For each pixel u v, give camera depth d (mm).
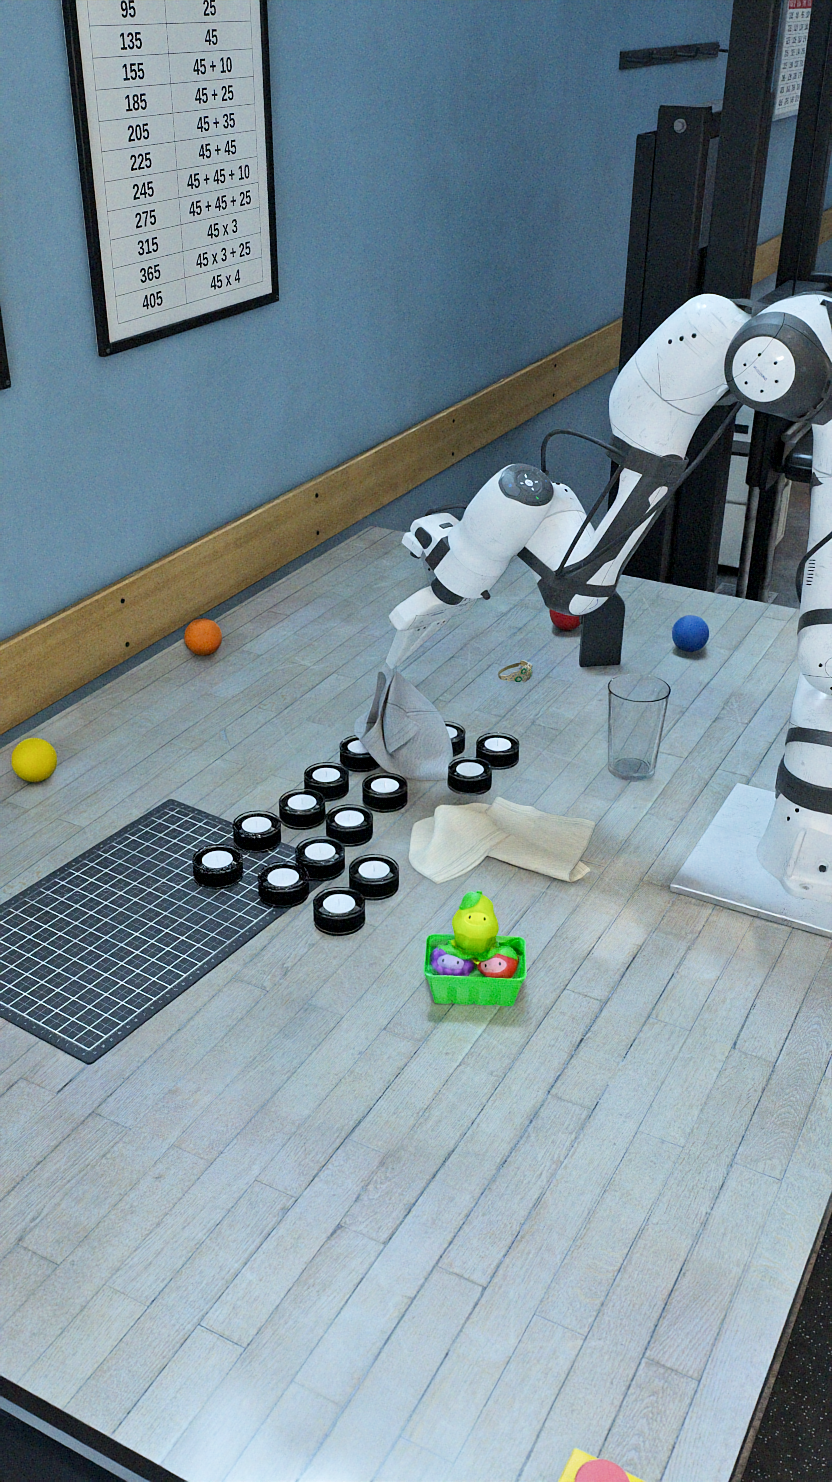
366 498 2953
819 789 1667
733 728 2117
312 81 2453
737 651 2362
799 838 1692
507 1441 1079
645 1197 1297
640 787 1960
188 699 2191
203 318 2311
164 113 2113
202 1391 1115
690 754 2045
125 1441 1077
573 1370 1134
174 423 2331
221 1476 1052
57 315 2023
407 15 2682
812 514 1555
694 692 2224
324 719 2135
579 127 3539
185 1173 1319
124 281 2122
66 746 2054
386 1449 1072
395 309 2911
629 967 1600
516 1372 1132
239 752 2041
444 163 2952
